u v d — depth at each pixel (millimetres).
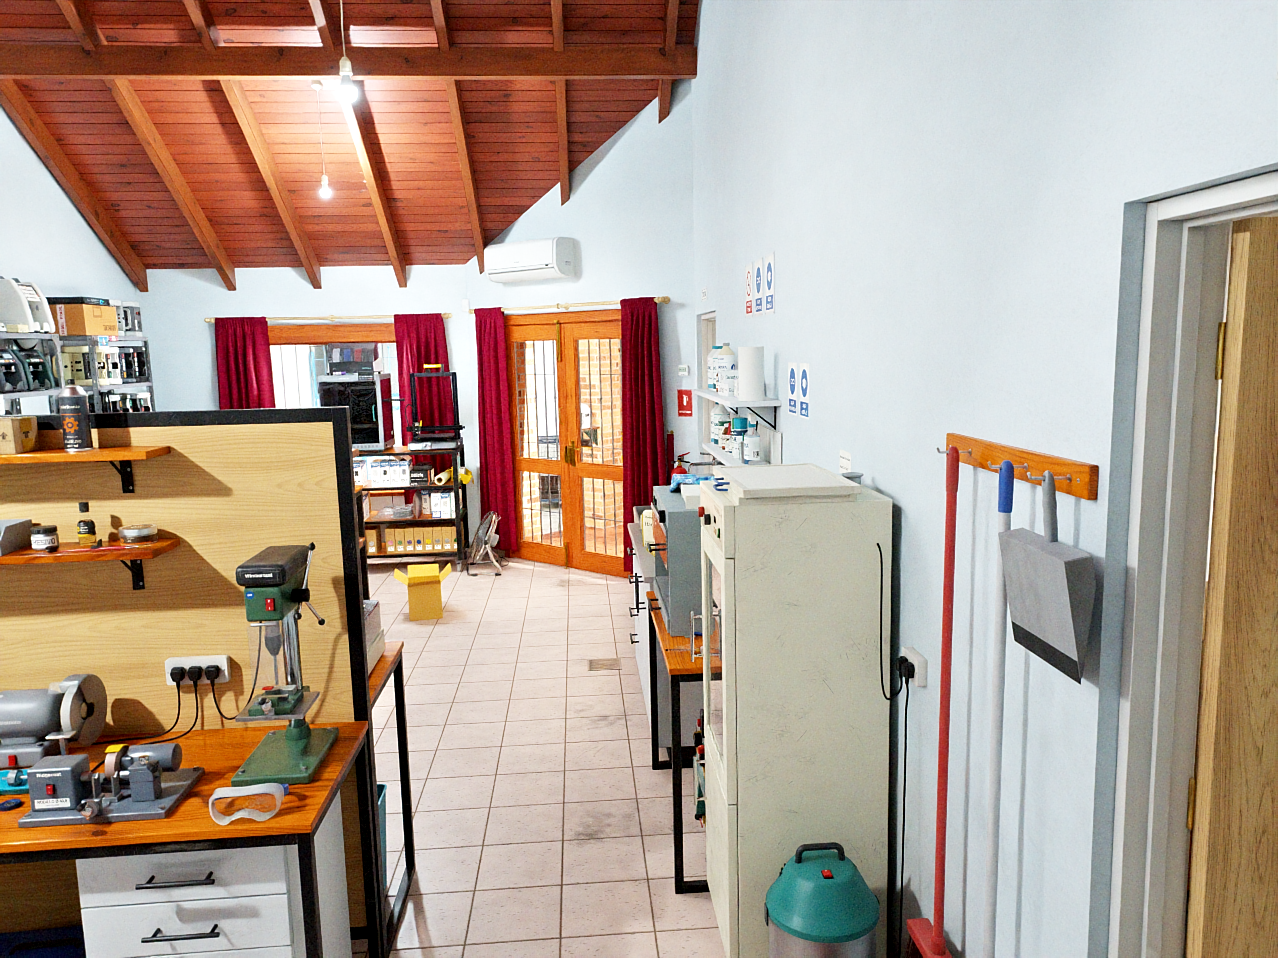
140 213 7570
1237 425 1498
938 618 2351
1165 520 1558
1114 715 1641
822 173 3278
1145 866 1653
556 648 5913
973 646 2147
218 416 2590
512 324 8074
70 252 7185
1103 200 1566
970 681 2171
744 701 2624
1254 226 1453
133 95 6468
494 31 6211
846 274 3032
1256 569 1537
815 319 3438
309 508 2647
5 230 6381
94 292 7517
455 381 8103
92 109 6609
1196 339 1507
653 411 7068
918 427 2441
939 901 2225
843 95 3001
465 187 7280
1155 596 1580
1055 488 1657
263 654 2698
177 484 2610
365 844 2764
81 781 2236
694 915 3124
